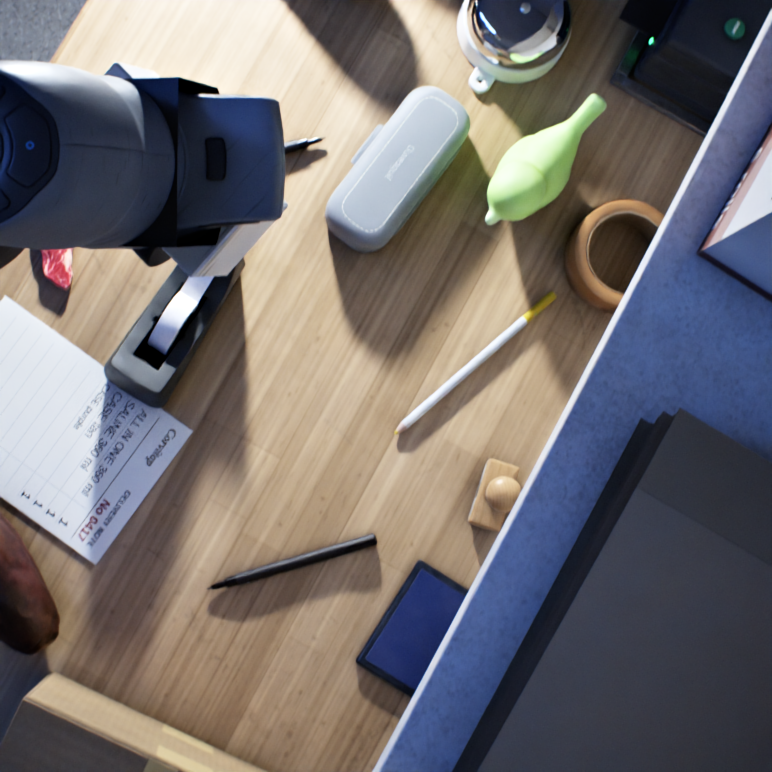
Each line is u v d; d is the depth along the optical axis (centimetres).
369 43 146.2
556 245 146.3
